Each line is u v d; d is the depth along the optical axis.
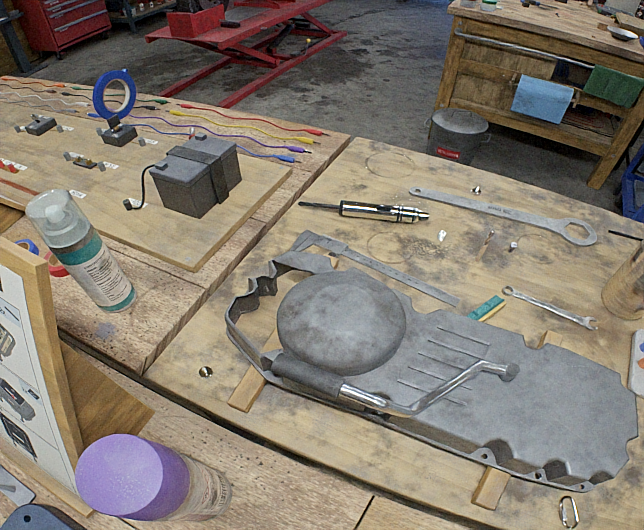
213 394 0.448
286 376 0.343
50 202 0.641
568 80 2.291
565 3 1.873
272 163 0.695
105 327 0.504
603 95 1.561
